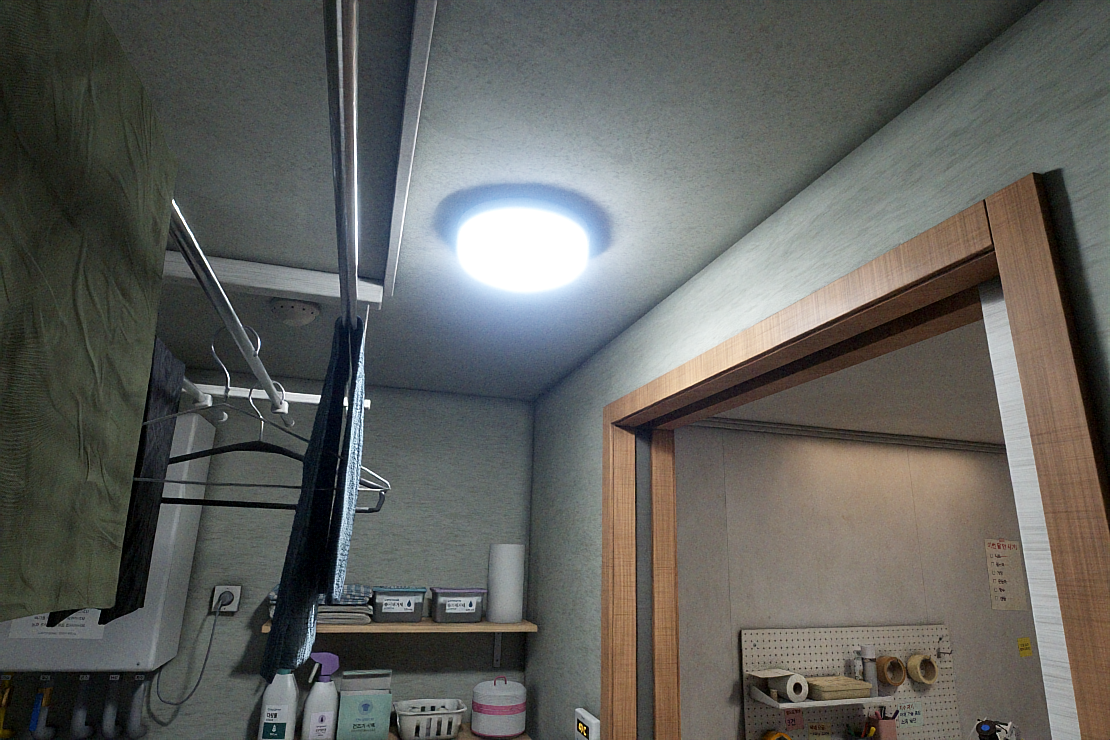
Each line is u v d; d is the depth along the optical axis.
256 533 1.866
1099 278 0.500
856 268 0.771
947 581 2.576
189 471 1.663
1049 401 0.518
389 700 1.735
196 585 1.784
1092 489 0.478
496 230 0.926
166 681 1.701
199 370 1.937
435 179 0.891
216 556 1.818
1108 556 0.462
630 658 1.347
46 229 0.259
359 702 1.707
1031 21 0.577
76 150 0.276
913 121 0.706
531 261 0.962
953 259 0.624
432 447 2.091
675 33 0.625
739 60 0.657
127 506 0.355
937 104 0.675
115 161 0.317
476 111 0.748
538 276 1.013
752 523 2.374
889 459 2.652
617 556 1.398
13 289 0.237
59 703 1.616
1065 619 0.486
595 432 1.603
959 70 0.652
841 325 0.795
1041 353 0.529
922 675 2.399
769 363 0.964
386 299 1.338
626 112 0.742
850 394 2.017
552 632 1.759
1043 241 0.537
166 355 0.836
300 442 1.971
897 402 2.105
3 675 1.522
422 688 1.889
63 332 0.270
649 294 1.272
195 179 0.904
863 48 0.634
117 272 0.320
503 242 0.933
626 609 1.372
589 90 0.708
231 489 1.877
